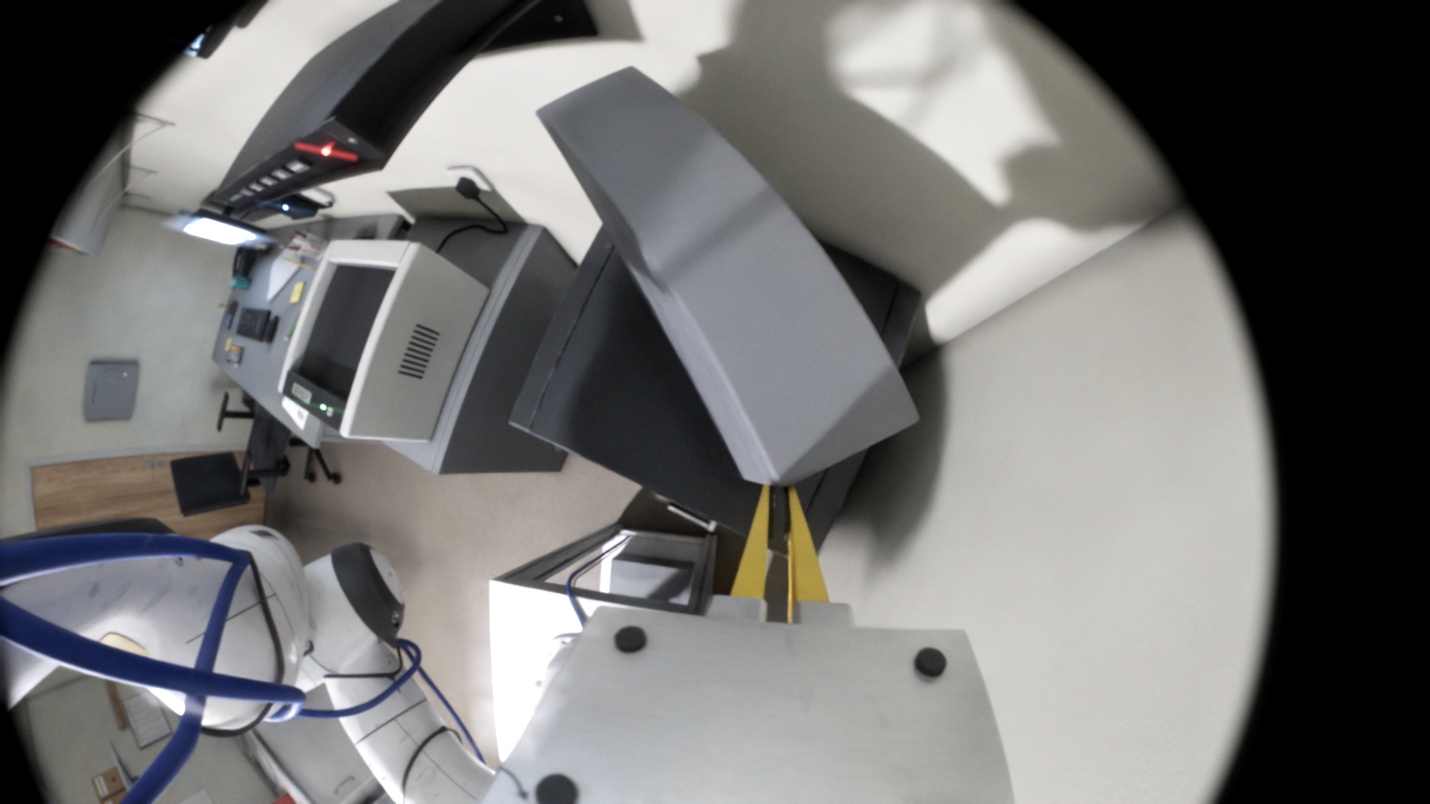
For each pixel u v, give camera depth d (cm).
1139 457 8.5
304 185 15.2
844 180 25.9
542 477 151.4
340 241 53.3
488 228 70.4
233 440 166.6
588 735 5.4
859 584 47.1
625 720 5.6
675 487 47.8
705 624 7.2
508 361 84.8
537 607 64.4
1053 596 14.7
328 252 54.5
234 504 126.2
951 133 12.0
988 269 23.8
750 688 5.7
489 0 7.6
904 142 16.4
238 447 172.8
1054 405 18.0
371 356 53.7
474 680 175.5
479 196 58.6
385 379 59.3
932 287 33.8
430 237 74.3
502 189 54.1
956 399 36.5
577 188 48.7
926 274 32.3
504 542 159.6
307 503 195.8
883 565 42.6
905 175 20.2
